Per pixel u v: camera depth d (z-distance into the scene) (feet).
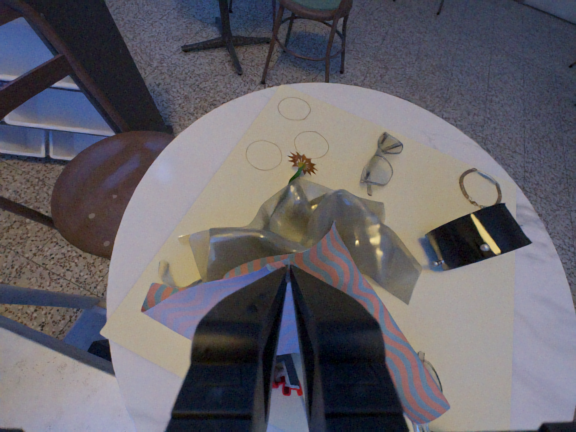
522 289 1.127
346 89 1.540
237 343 0.212
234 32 5.505
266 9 6.050
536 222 1.301
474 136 5.113
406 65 5.836
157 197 1.081
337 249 0.831
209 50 5.143
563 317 1.096
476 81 5.953
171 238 1.006
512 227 0.855
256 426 0.203
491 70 6.249
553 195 4.717
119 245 0.976
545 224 4.394
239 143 1.248
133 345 0.838
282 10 3.796
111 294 0.901
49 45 1.817
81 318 2.478
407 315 1.001
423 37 6.477
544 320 1.078
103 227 1.899
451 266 0.944
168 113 4.315
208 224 1.051
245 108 1.364
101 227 1.896
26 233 3.196
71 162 2.079
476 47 6.624
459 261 0.907
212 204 1.091
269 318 0.260
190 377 0.199
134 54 4.813
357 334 0.218
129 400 0.783
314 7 3.558
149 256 0.974
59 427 0.938
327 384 0.196
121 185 2.065
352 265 0.870
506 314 1.057
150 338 0.853
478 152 1.463
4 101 1.593
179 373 0.822
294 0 3.571
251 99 1.398
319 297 0.290
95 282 3.068
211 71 4.889
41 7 1.718
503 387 0.934
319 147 1.305
